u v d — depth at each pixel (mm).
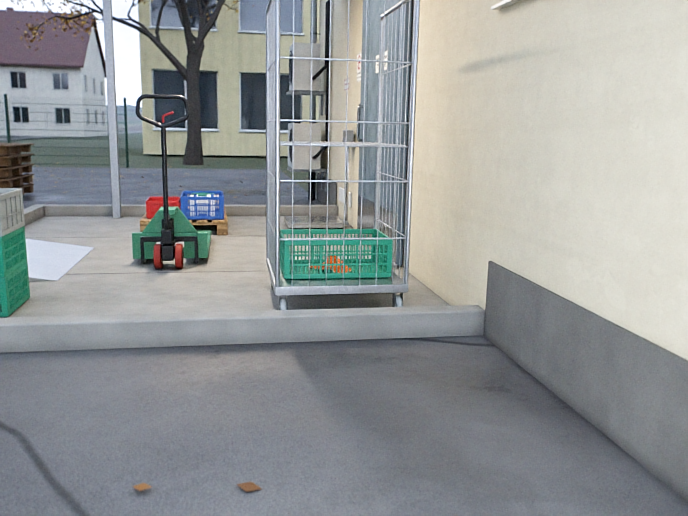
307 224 6542
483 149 3319
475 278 3451
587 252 2368
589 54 2338
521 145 2889
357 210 6590
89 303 3709
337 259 3548
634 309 2097
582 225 2399
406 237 3439
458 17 3651
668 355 1915
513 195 2977
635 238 2087
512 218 2991
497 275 3130
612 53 2198
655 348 1973
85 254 5083
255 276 4476
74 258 4893
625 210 2138
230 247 5538
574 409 2444
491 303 3206
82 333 2966
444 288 3951
